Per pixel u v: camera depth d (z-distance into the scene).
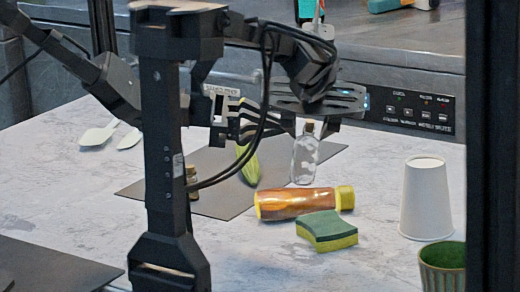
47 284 1.583
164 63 1.195
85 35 2.968
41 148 2.195
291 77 1.410
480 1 0.760
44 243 1.776
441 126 2.406
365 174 1.967
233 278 1.623
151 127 1.227
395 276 1.599
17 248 1.702
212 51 1.210
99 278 1.591
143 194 1.933
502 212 0.802
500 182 0.795
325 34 1.607
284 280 1.608
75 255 1.728
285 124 1.617
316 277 1.610
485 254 0.827
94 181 2.013
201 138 2.194
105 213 1.874
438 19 2.622
